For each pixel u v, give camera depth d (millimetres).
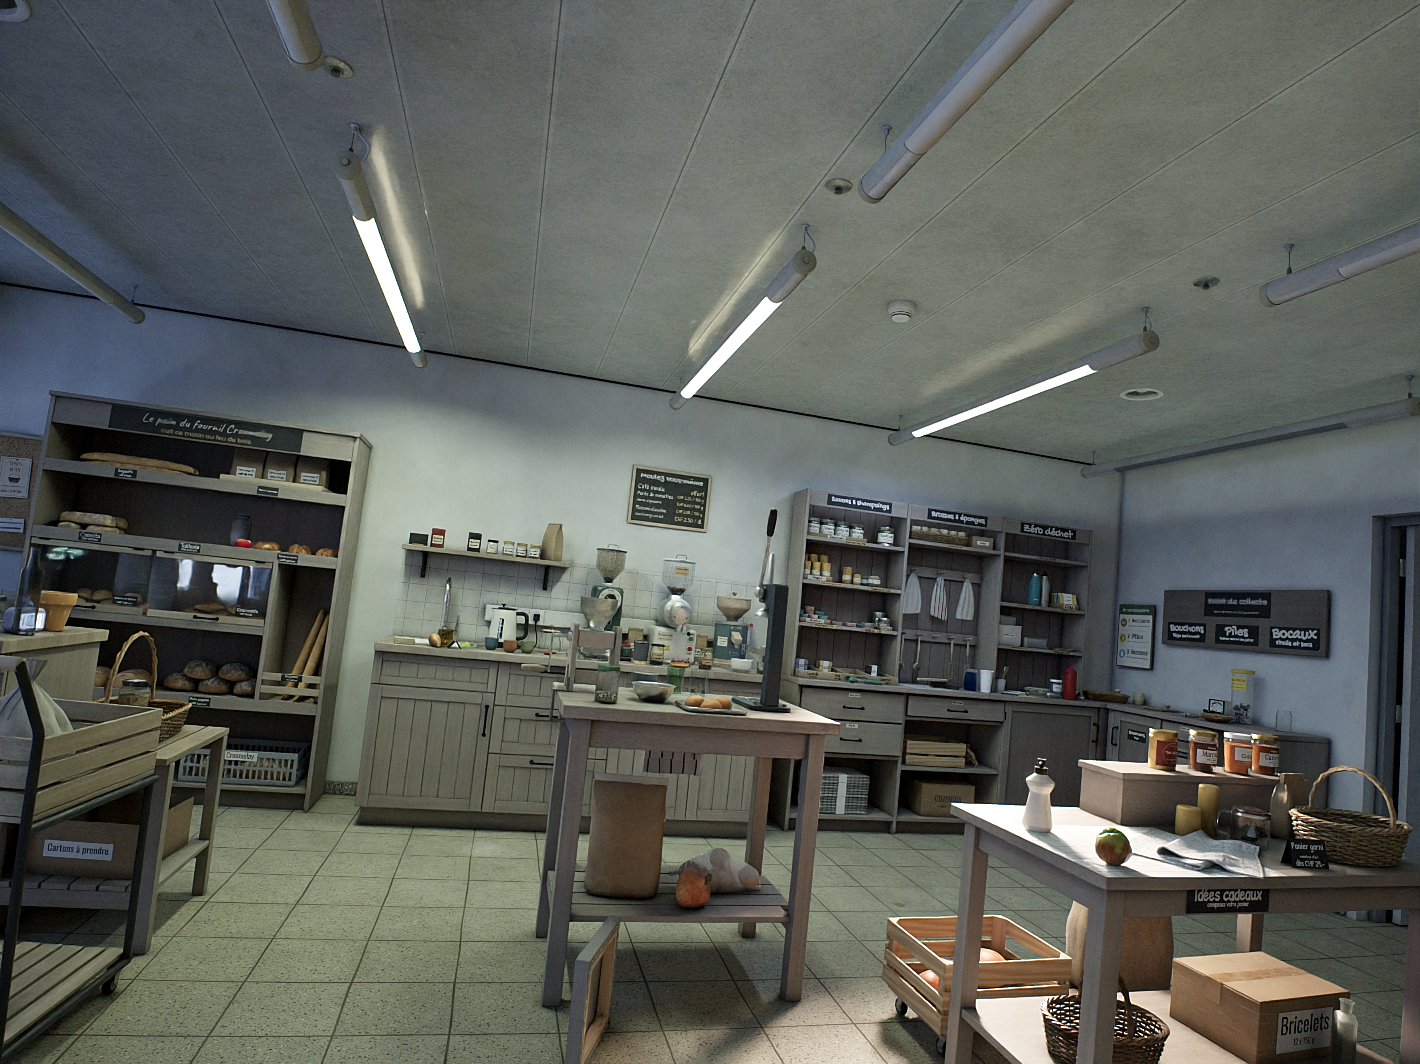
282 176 2673
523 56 1953
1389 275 2542
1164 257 2614
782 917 2549
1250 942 2321
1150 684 5289
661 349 4141
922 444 5370
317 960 2439
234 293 3902
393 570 4471
